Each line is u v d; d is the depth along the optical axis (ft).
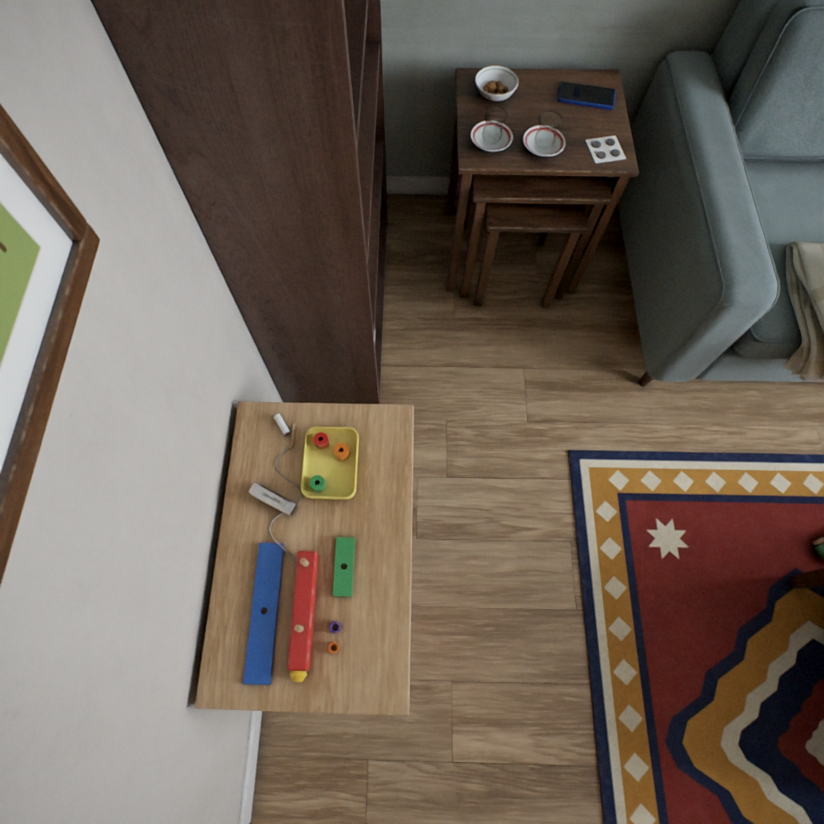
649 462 5.631
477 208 5.139
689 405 5.896
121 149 2.379
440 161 6.628
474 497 5.536
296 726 4.765
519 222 5.171
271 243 3.397
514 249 6.715
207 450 3.498
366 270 3.619
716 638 4.978
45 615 1.928
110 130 2.289
